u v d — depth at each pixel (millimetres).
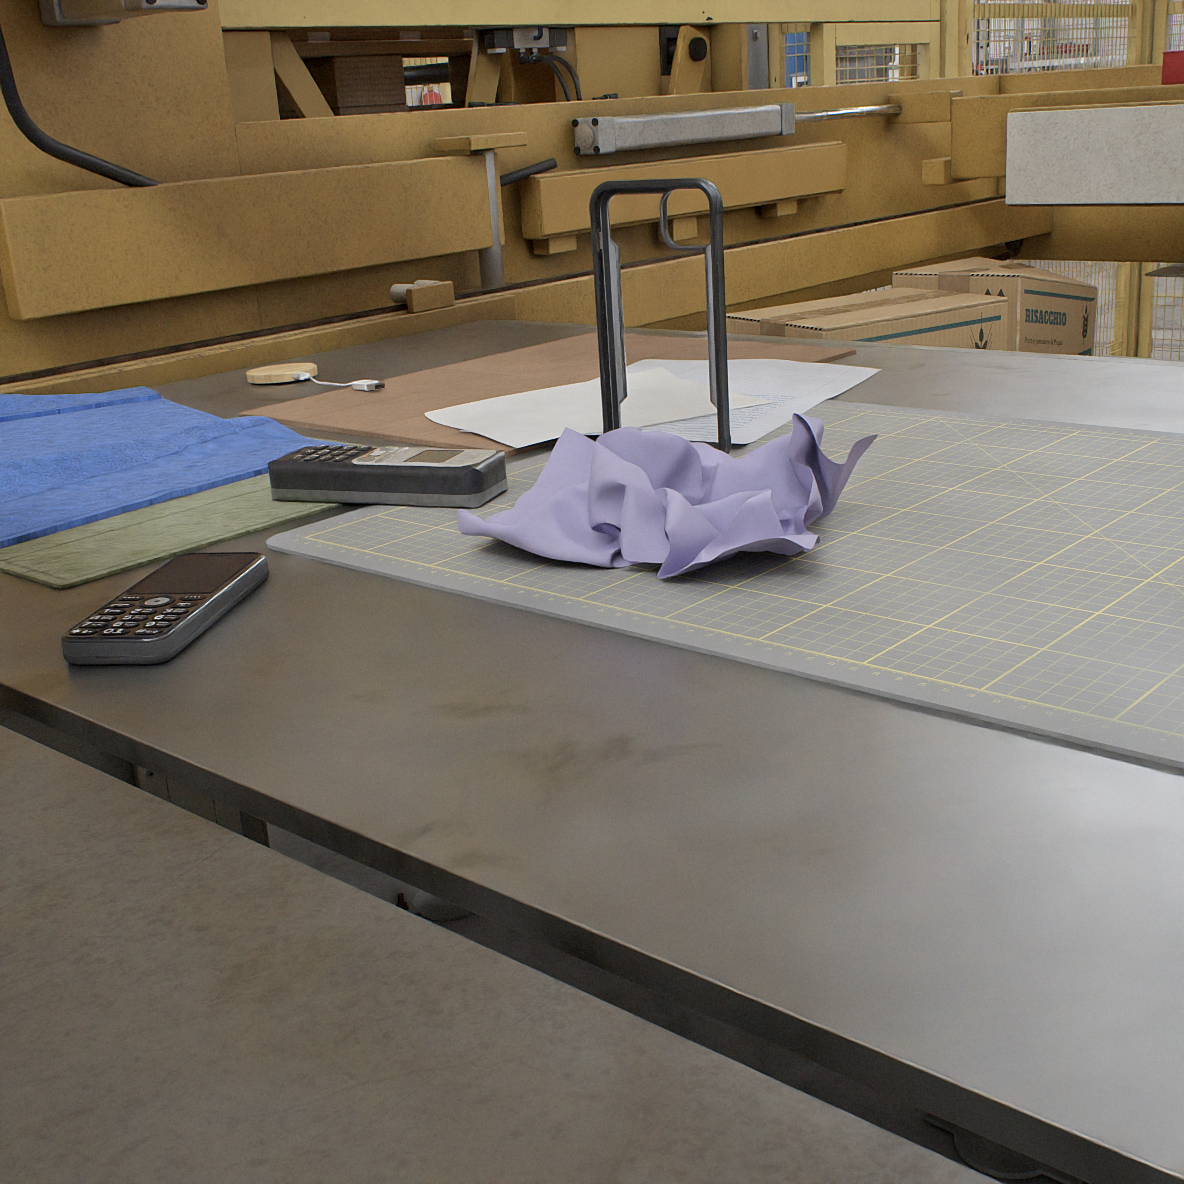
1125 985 367
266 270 1480
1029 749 499
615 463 706
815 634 610
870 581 671
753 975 381
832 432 967
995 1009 361
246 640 656
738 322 1848
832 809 466
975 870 425
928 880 421
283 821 502
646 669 591
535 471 916
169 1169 319
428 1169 314
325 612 686
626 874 435
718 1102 328
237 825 1650
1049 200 2163
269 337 1435
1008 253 2614
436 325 1570
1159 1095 327
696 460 749
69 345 1397
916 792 474
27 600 734
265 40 2033
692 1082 335
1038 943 387
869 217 2380
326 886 432
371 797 496
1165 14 3649
